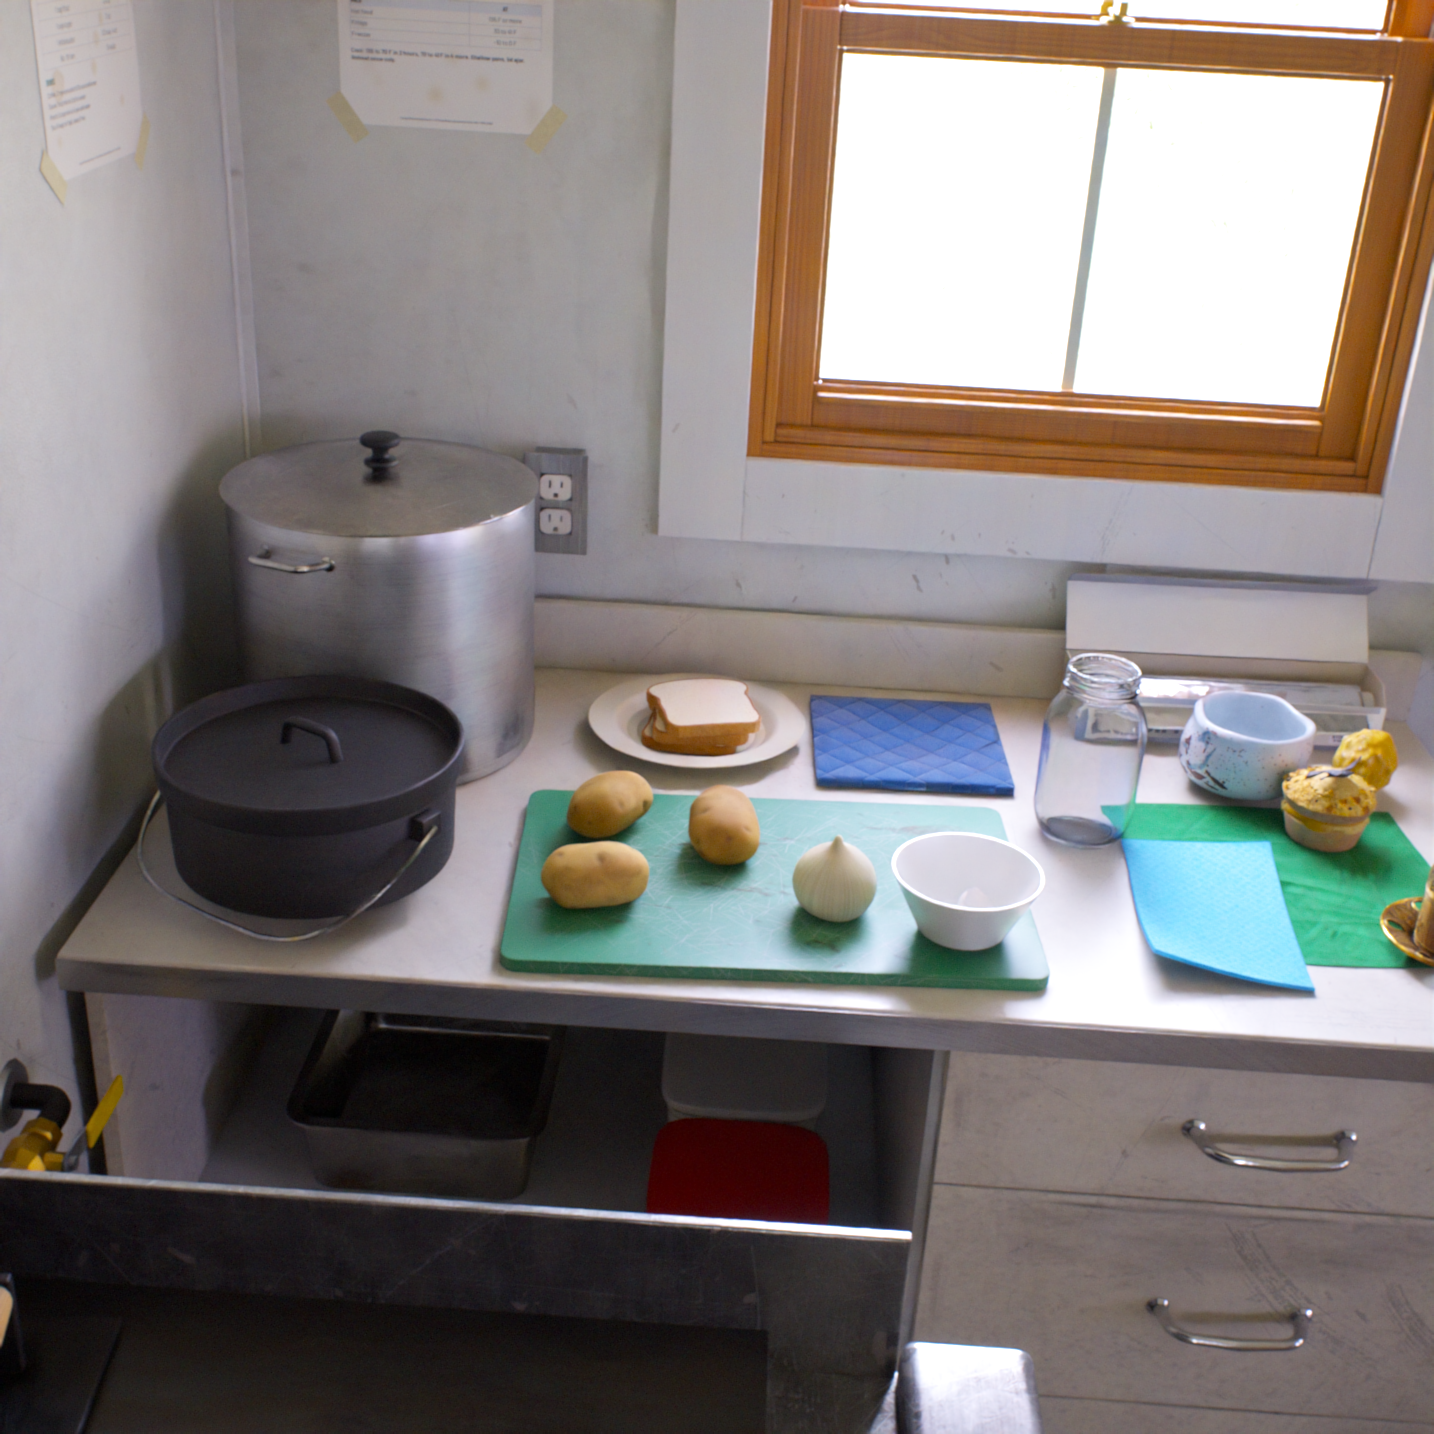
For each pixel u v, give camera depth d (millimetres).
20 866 1402
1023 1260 1553
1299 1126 1476
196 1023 1769
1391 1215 1515
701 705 1822
